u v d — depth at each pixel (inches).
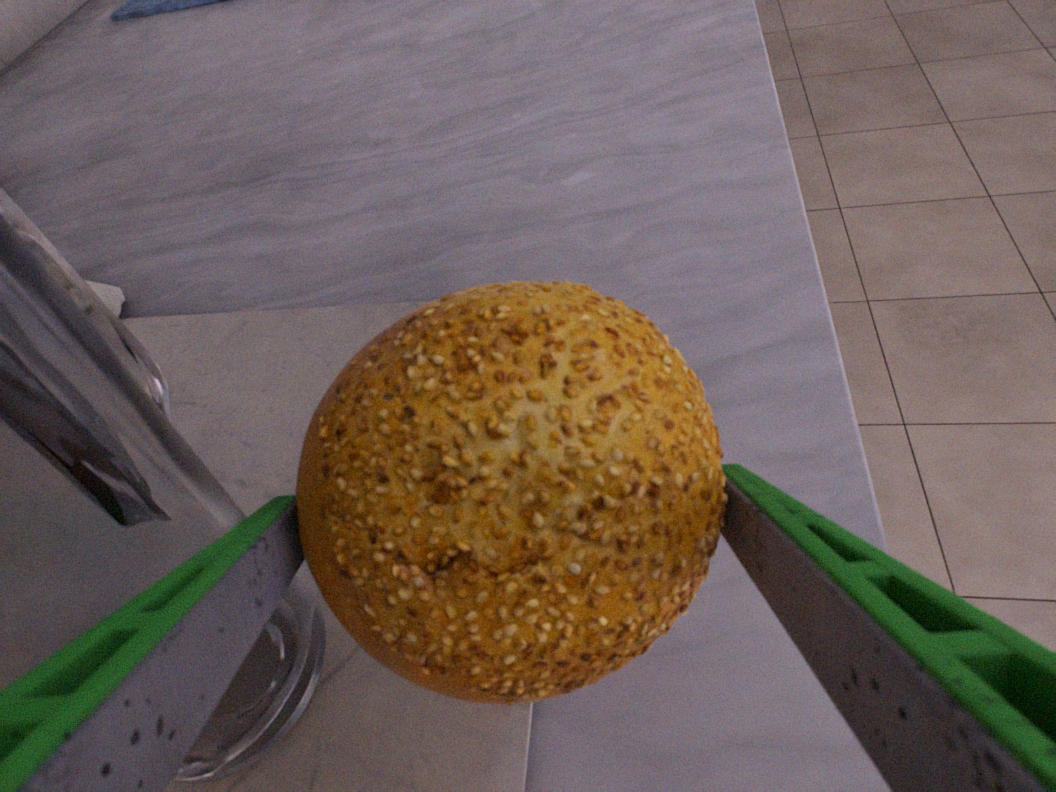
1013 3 76.96
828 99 72.04
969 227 56.11
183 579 3.29
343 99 14.54
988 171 59.98
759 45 12.48
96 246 12.59
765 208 9.52
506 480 3.33
